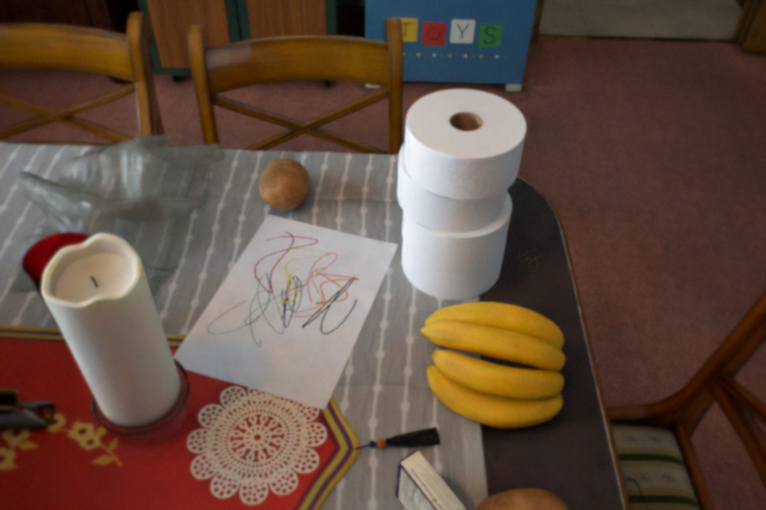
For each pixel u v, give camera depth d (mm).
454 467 773
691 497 1077
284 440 791
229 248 1011
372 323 917
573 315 933
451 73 2685
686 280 2031
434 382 822
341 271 982
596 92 2743
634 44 3021
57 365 860
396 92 1361
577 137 2527
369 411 822
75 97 2660
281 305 935
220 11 2441
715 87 2783
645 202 2276
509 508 680
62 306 601
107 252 664
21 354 871
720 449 1645
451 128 807
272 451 782
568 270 993
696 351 1848
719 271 2059
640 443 1128
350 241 1025
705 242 2146
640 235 2164
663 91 2756
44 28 1350
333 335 901
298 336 898
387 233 1039
